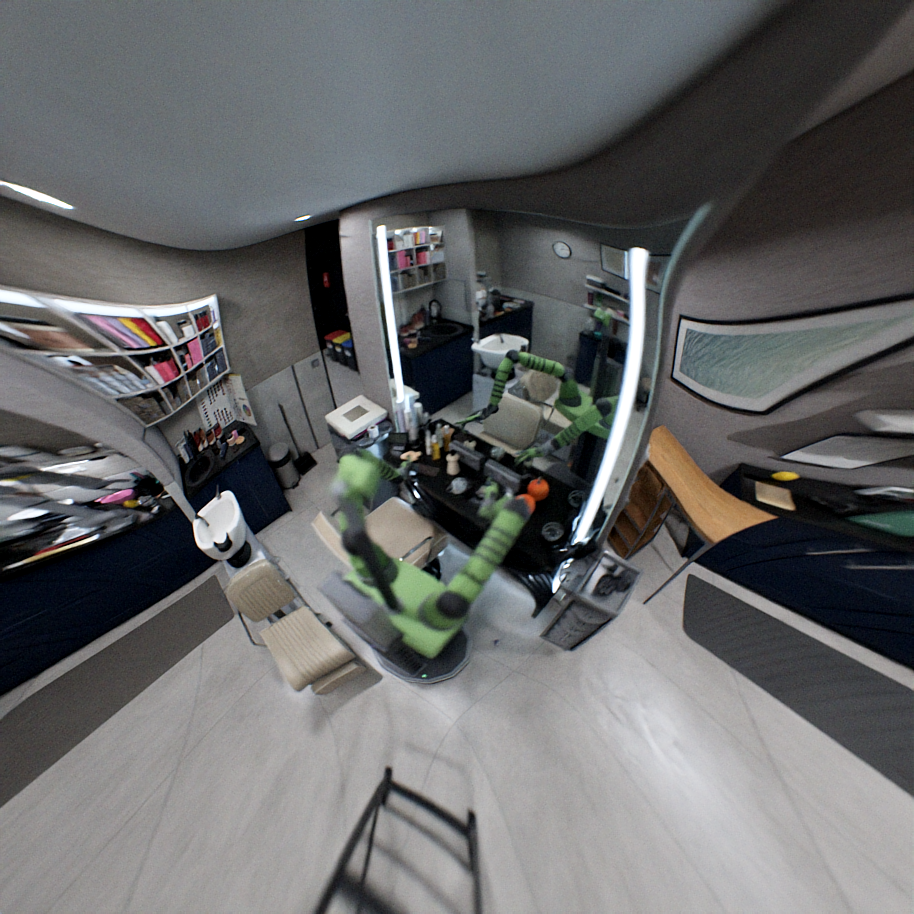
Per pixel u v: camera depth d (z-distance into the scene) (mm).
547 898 1143
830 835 1311
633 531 2236
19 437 1657
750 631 1677
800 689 1542
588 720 1367
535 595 1892
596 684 1480
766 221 1342
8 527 1732
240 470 2364
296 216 1235
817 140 1269
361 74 387
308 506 3038
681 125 596
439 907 1139
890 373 1399
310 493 3170
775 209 1327
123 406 1628
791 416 1561
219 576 2263
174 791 1397
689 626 1672
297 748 1371
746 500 1532
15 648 1723
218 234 1262
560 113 503
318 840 1227
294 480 3230
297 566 2504
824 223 1302
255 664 1665
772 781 1347
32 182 1106
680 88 582
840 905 1242
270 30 365
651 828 1225
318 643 1507
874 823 1354
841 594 1590
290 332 2834
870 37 526
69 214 1413
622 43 440
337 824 1234
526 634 1966
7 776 1603
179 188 775
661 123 608
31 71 557
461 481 1844
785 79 550
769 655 1610
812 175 1285
